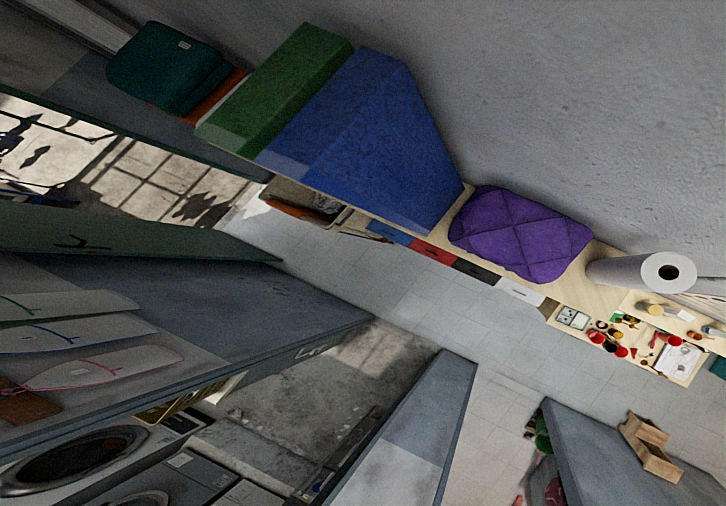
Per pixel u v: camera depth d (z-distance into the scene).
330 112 0.224
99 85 1.246
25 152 2.268
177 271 1.456
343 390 2.026
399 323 2.090
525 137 0.293
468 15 0.175
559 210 0.492
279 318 1.446
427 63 0.242
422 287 2.126
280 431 1.989
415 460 0.938
